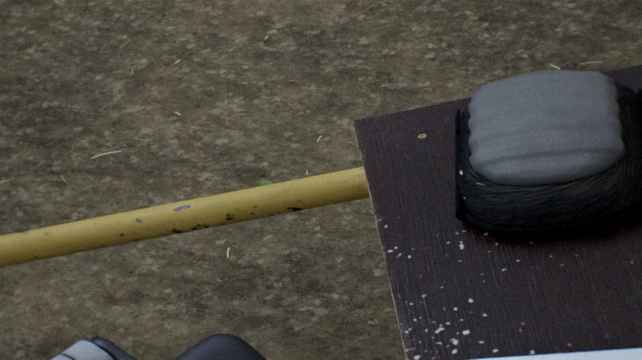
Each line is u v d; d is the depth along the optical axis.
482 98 1.391
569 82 1.380
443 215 1.380
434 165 1.433
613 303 1.264
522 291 1.293
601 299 1.270
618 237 1.319
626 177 1.321
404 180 1.425
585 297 1.275
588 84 1.375
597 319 1.254
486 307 1.287
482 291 1.302
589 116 1.341
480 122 1.369
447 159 1.436
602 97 1.363
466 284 1.311
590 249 1.314
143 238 1.775
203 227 1.771
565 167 1.315
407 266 1.341
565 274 1.298
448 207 1.387
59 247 1.774
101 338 0.696
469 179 1.356
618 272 1.289
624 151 1.333
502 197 1.328
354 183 1.748
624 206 1.317
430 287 1.317
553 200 1.316
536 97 1.373
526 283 1.299
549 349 1.240
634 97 1.412
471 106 1.394
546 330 1.256
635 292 1.268
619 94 1.398
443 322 1.284
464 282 1.313
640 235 1.316
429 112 1.493
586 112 1.348
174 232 1.773
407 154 1.452
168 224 1.764
